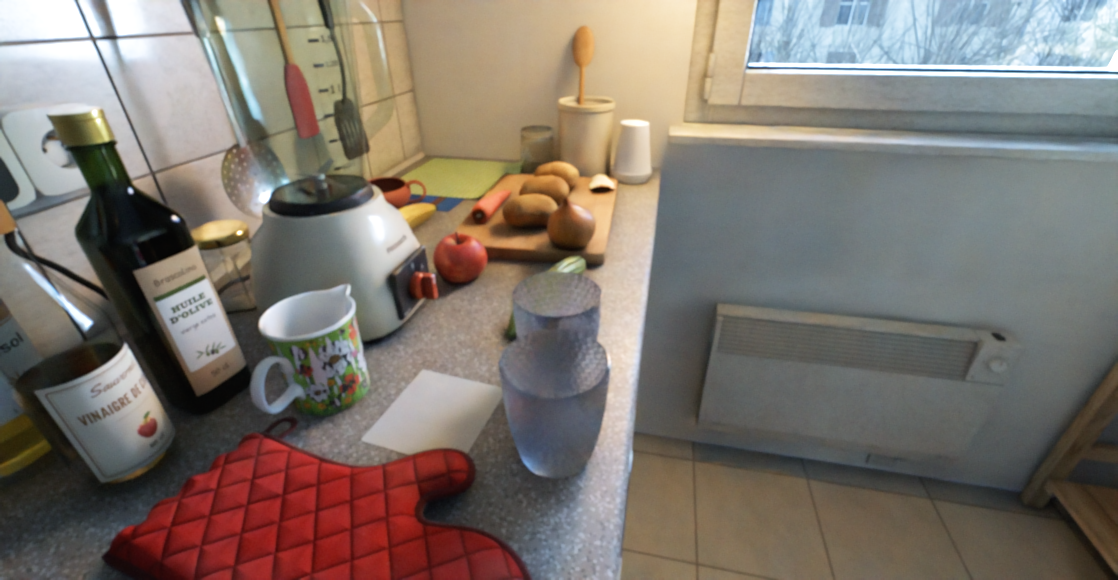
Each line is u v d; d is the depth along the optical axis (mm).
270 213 511
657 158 1148
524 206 756
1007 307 1149
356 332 460
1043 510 1347
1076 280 1087
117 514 372
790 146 991
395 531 329
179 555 316
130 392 369
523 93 1139
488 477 398
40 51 479
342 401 462
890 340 1183
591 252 712
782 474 1458
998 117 989
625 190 1014
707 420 1406
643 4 999
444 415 458
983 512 1343
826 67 1011
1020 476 1376
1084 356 1168
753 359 1270
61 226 510
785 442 1495
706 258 1248
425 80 1172
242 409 468
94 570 335
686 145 1120
